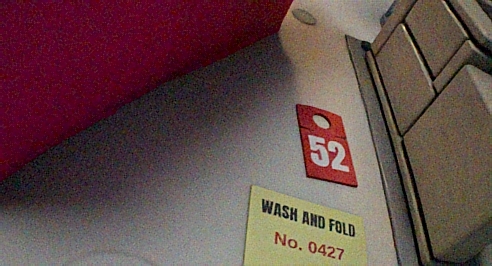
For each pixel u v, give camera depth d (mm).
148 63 210
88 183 188
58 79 153
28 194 172
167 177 208
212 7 224
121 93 208
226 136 242
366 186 259
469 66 228
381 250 229
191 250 187
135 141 215
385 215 249
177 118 237
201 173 218
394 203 254
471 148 209
